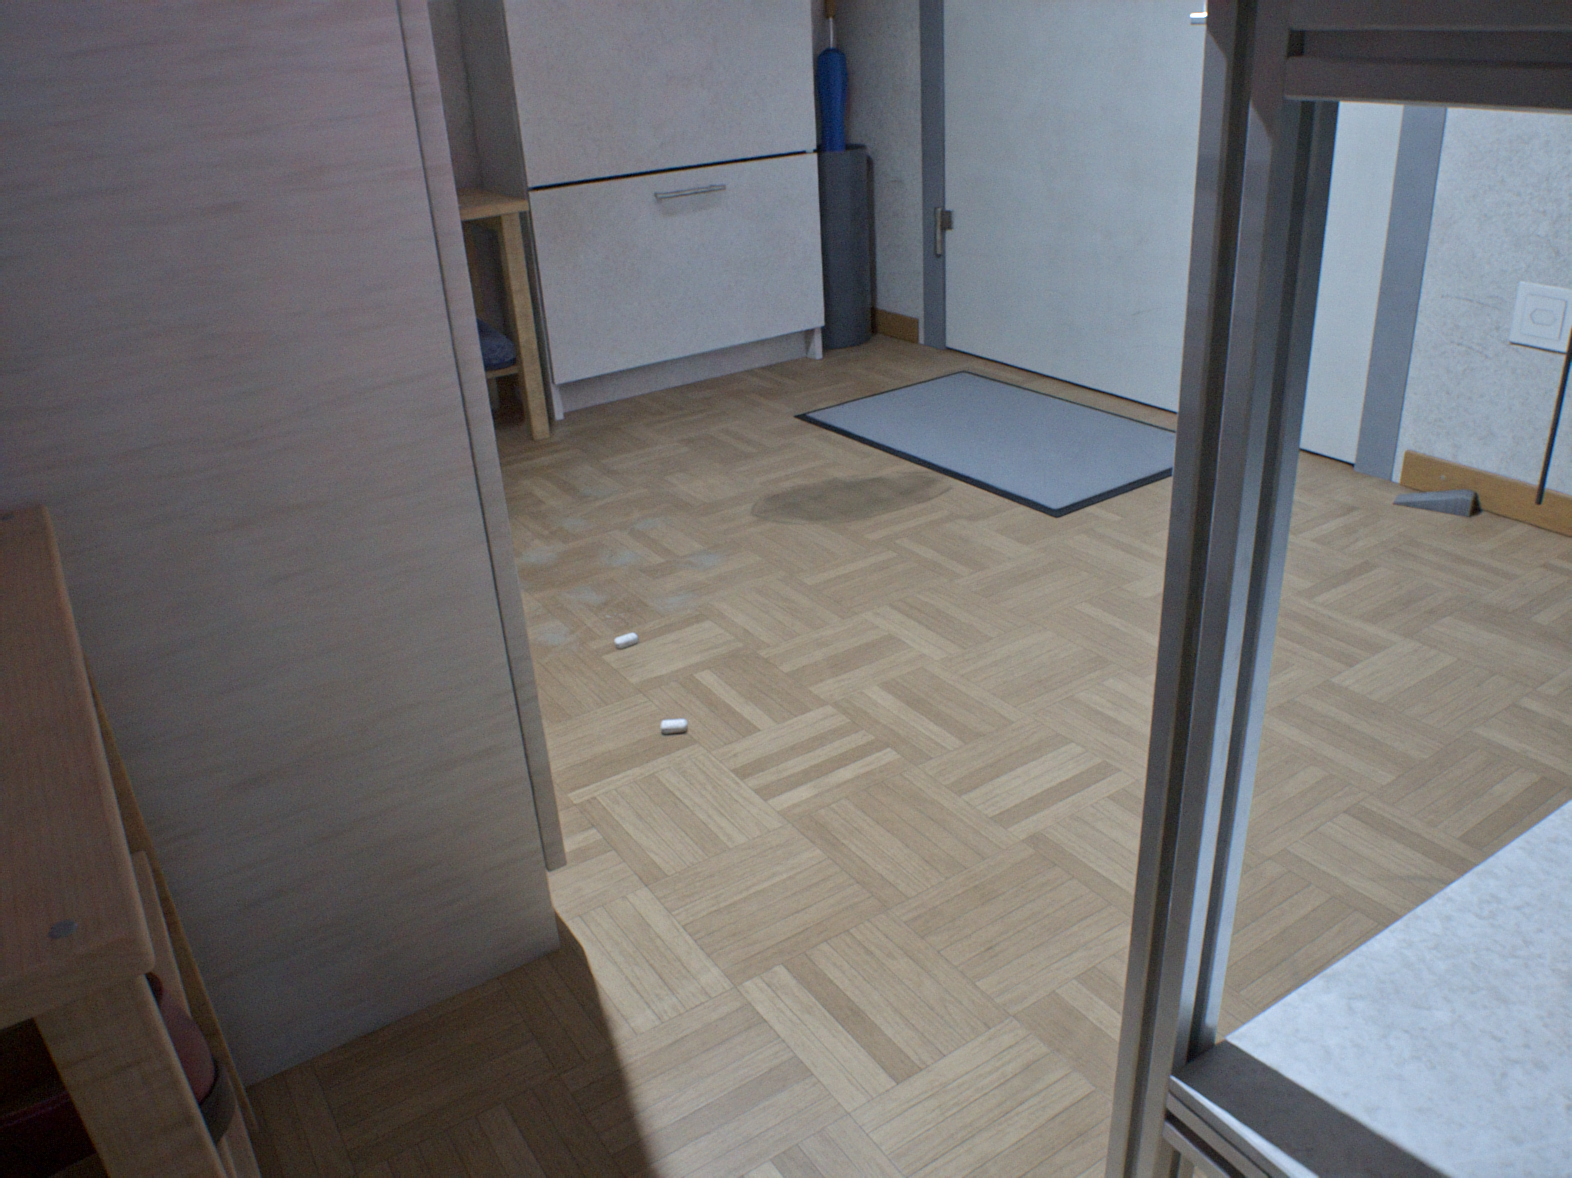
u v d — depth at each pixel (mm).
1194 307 461
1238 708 528
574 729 1373
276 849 868
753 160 2722
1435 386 1791
